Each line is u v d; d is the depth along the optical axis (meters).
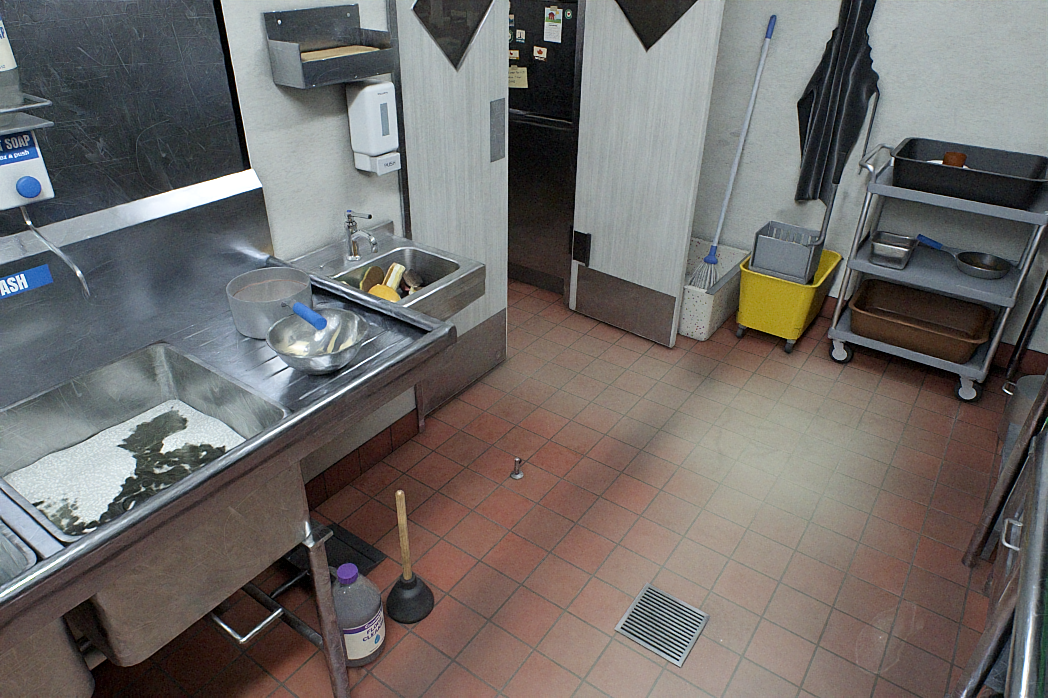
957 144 2.902
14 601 0.931
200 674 1.832
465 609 2.019
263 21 1.679
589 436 2.713
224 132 1.680
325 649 1.635
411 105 2.217
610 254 3.292
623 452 2.634
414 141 2.276
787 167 3.388
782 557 2.206
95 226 1.484
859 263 2.944
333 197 2.018
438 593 2.066
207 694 1.785
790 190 3.424
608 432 2.737
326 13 1.801
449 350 1.569
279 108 1.786
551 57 3.209
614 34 2.854
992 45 2.751
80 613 1.185
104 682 1.809
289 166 1.864
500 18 2.436
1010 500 1.956
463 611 2.013
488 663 1.873
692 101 2.751
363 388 1.371
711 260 3.464
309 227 1.980
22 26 1.292
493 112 2.560
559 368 3.126
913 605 2.057
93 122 1.439
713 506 2.396
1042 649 0.867
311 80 1.691
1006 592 1.362
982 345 3.062
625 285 3.304
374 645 1.840
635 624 1.981
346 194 2.054
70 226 1.451
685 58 2.703
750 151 3.460
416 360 1.482
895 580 2.136
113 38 1.422
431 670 1.853
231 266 1.772
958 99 2.885
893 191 2.759
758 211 3.558
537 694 1.800
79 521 1.283
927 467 2.589
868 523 2.339
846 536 2.287
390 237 2.225
